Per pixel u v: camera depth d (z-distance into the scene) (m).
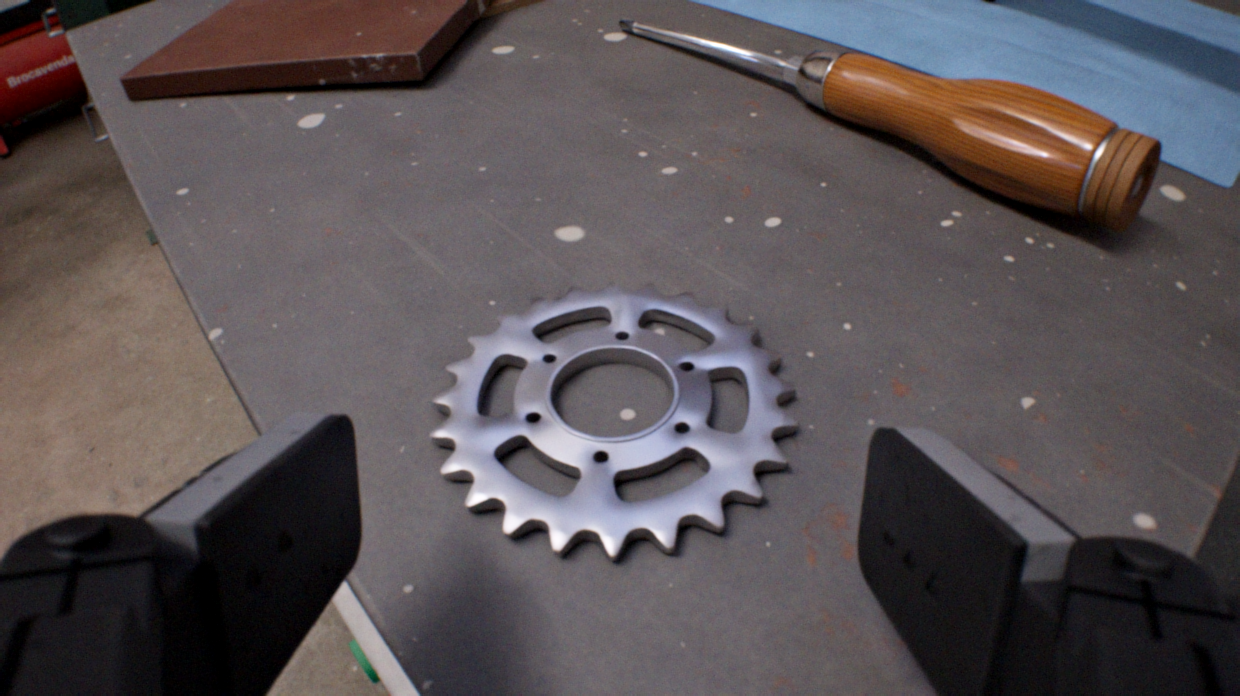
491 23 0.326
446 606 0.112
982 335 0.154
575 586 0.114
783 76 0.264
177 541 0.059
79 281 1.508
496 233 0.191
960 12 0.319
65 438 1.145
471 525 0.124
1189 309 0.157
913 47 0.283
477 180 0.214
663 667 0.104
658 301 0.161
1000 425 0.134
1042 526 0.061
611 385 0.148
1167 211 0.189
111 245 1.615
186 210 0.212
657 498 0.122
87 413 1.190
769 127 0.232
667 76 0.267
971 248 0.178
